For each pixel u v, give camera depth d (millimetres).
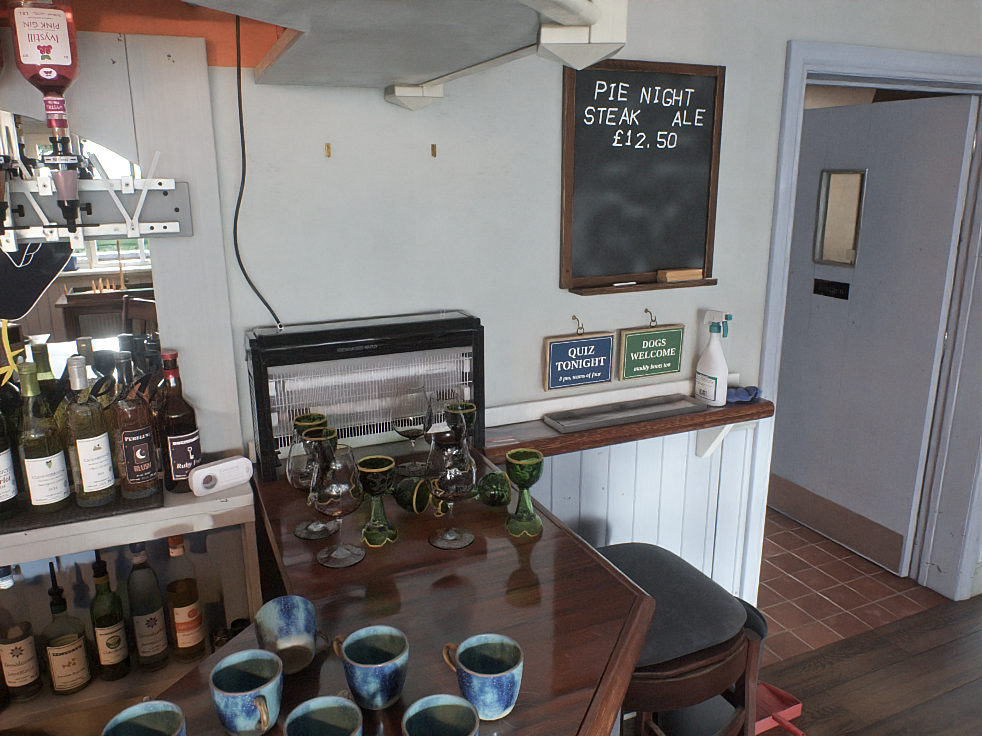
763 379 2325
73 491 1590
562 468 2117
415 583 1229
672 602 1662
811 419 3609
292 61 1250
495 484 1473
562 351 1975
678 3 1928
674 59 1961
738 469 2400
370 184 1714
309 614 1028
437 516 1455
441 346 1727
